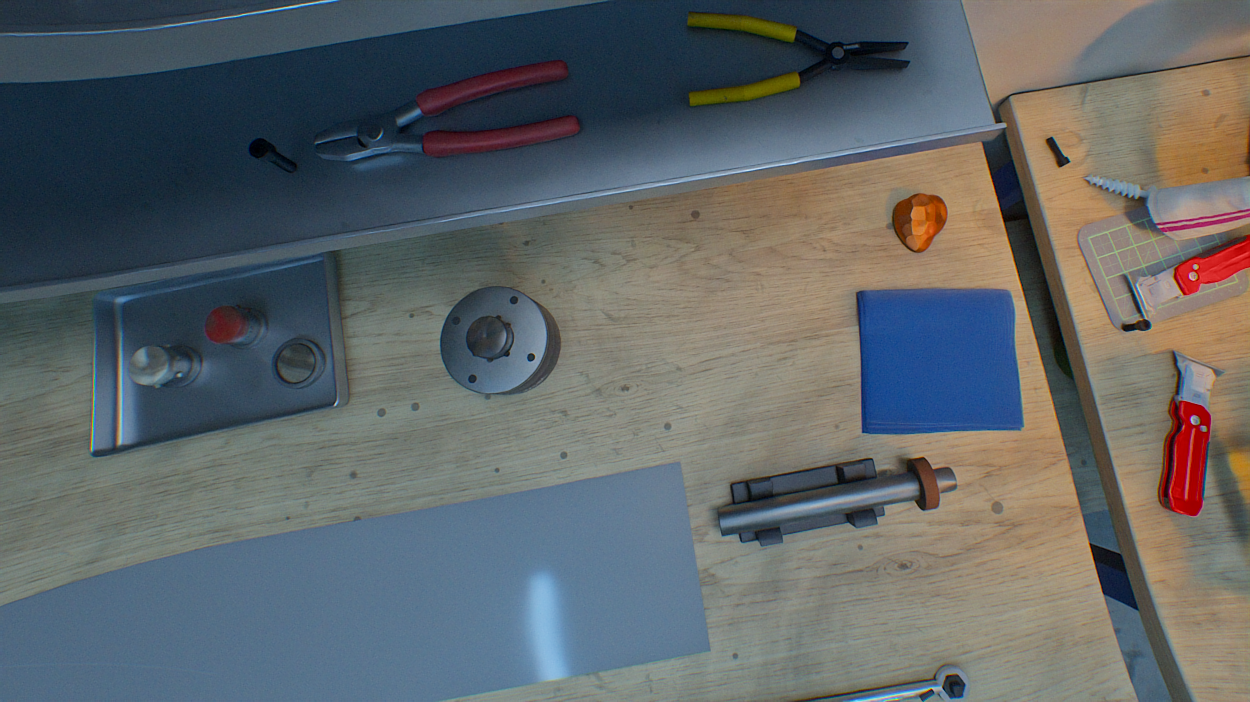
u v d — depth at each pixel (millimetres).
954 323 798
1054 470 774
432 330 803
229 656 727
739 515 708
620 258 823
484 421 781
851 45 480
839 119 479
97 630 734
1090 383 798
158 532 753
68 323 802
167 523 755
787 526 748
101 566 747
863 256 826
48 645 733
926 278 821
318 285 811
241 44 229
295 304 805
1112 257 825
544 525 757
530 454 774
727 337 804
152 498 761
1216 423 786
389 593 740
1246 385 796
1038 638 736
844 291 817
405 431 778
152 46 222
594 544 753
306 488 764
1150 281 805
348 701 717
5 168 466
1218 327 810
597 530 756
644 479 768
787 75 474
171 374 751
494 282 816
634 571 747
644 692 722
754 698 722
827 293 816
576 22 493
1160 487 767
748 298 814
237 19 216
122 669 727
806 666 729
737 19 483
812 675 727
